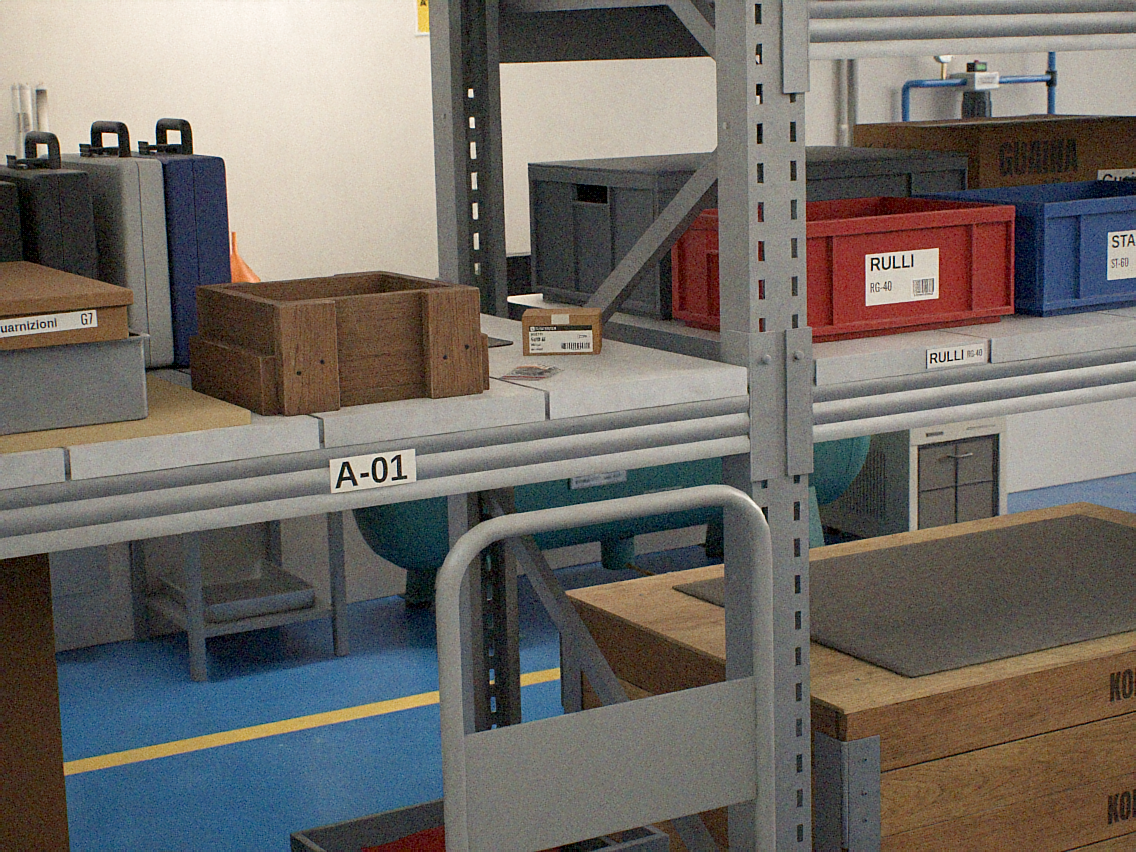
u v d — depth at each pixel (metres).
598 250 3.382
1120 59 6.895
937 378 2.933
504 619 3.665
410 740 4.619
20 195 2.805
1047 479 6.984
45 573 2.734
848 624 3.407
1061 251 3.160
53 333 2.320
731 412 2.772
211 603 5.327
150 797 4.310
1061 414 6.976
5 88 5.123
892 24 2.812
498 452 2.602
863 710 3.019
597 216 3.373
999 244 3.102
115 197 2.833
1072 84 6.807
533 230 3.542
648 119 6.036
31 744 2.756
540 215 3.532
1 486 2.298
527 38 3.509
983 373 2.973
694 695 2.456
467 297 2.590
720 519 5.751
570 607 3.378
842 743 3.004
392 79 5.625
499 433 2.599
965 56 6.575
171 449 2.389
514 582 3.610
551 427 2.635
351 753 4.545
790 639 2.872
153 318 2.854
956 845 3.141
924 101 6.519
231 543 5.576
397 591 5.840
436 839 2.889
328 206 5.583
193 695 4.986
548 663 5.163
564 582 5.932
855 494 6.244
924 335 3.015
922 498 6.067
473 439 2.582
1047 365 3.030
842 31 2.773
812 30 2.750
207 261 2.870
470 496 3.545
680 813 2.469
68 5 5.172
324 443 2.489
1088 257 3.190
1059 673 3.199
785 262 2.783
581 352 2.919
